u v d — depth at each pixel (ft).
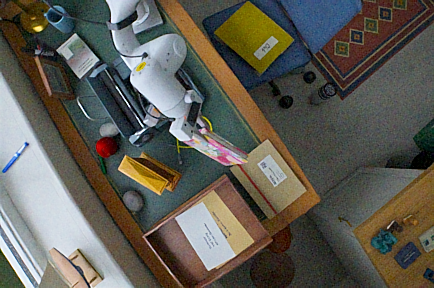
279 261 5.444
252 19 4.033
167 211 3.173
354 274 4.707
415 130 5.654
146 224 3.167
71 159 3.232
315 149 5.642
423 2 5.759
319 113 5.670
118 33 1.703
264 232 2.801
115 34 1.689
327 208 4.657
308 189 3.181
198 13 5.759
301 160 5.634
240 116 3.213
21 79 3.150
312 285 5.529
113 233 3.069
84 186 3.134
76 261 2.454
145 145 3.202
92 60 3.165
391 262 3.092
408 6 5.756
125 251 3.046
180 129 1.891
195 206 2.799
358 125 5.660
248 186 3.137
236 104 3.221
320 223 4.825
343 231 3.653
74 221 2.502
